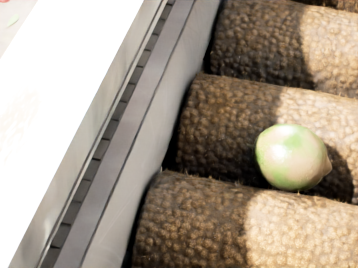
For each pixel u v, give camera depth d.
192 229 0.765
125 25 0.702
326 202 0.788
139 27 0.729
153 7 0.759
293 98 0.864
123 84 0.710
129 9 0.716
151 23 0.758
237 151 0.848
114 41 0.688
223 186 0.796
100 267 0.708
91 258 0.699
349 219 0.765
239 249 0.756
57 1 0.723
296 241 0.752
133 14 0.711
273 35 0.937
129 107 0.764
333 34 0.934
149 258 0.765
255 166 0.811
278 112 0.853
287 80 0.936
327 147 0.836
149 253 0.765
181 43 0.868
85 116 0.637
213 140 0.852
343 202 0.838
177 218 0.769
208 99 0.864
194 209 0.772
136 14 0.714
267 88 0.877
